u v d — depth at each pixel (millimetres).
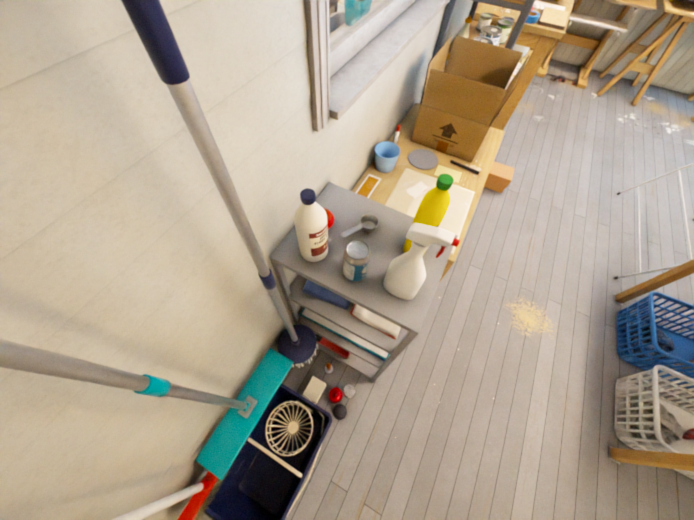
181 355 624
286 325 902
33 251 304
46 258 317
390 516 1231
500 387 1516
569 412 1465
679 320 1751
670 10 2391
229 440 920
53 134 277
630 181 2386
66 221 320
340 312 994
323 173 887
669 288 1865
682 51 2945
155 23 225
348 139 951
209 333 687
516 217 2138
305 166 762
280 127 595
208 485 908
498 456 1357
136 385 411
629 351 1557
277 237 792
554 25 1811
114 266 392
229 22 392
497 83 1293
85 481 523
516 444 1385
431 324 1684
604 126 2783
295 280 1052
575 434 1415
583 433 1419
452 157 1334
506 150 2541
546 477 1321
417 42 1161
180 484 928
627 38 3057
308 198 601
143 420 600
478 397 1487
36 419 386
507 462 1346
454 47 1274
